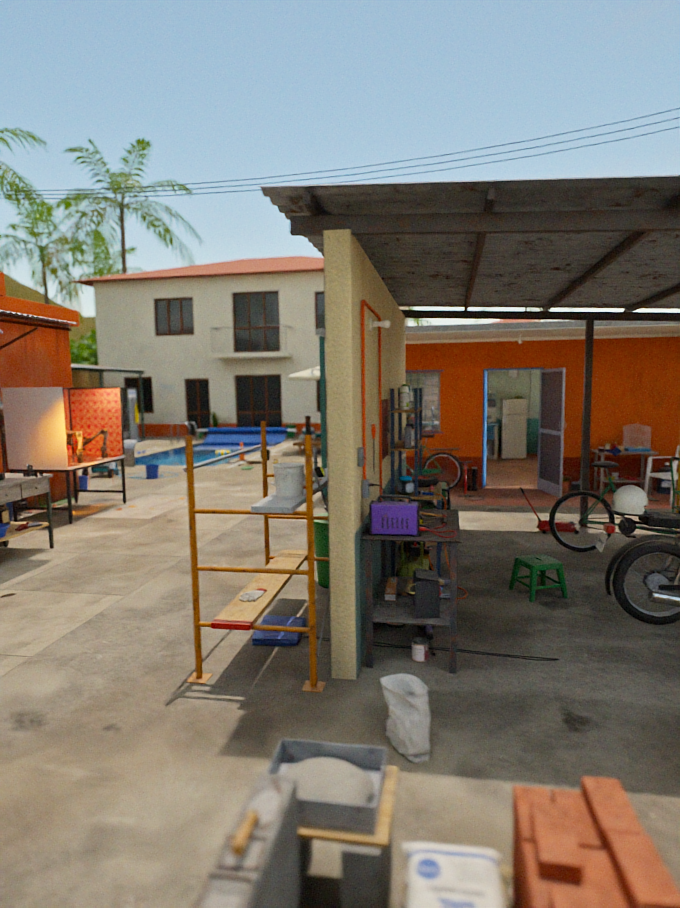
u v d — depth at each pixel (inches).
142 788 104.59
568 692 135.03
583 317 279.15
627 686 137.31
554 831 64.59
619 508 164.89
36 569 234.94
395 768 84.29
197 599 141.25
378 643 162.36
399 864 87.10
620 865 60.27
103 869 87.00
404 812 97.73
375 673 145.36
